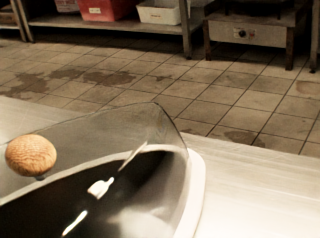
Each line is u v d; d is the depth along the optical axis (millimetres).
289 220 350
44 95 2322
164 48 2790
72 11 3075
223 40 2389
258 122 1863
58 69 2645
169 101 2117
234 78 2284
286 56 2262
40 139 275
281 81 2203
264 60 2469
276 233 338
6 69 2752
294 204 367
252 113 1937
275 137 1745
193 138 480
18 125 545
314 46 2146
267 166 421
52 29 3476
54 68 2668
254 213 363
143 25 2651
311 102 1976
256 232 342
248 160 433
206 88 2207
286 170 411
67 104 2195
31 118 559
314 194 375
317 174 400
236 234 343
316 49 2152
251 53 2583
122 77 2432
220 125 1871
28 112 575
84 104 2176
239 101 2050
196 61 2542
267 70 2340
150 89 2257
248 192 389
